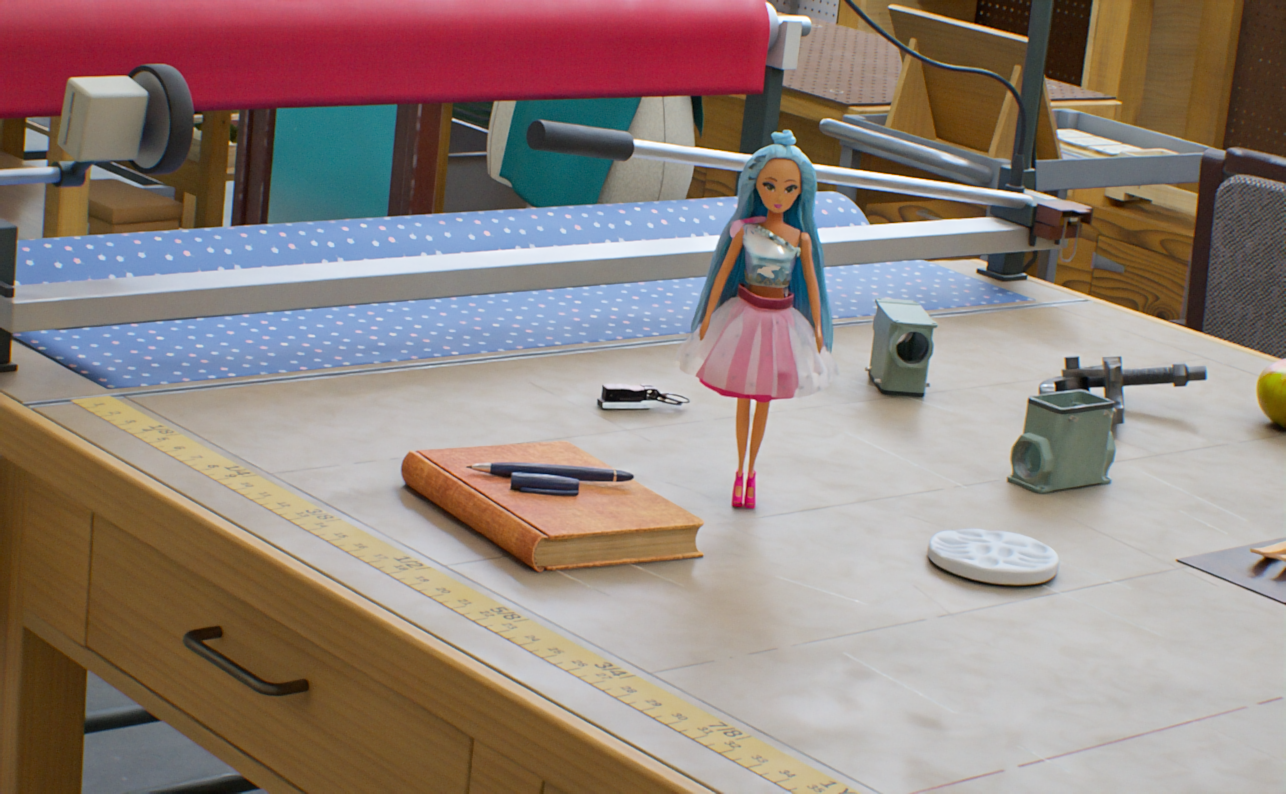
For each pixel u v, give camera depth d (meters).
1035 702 1.937
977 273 3.253
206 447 2.296
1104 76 6.451
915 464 2.469
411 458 2.245
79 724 2.546
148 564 2.302
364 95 3.089
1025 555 2.216
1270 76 6.596
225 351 2.580
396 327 2.728
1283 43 6.558
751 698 1.890
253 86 2.996
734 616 2.043
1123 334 3.038
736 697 1.889
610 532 2.114
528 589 2.051
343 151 4.779
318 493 2.212
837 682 1.935
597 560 2.119
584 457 2.287
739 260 2.279
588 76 3.281
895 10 4.220
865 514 2.314
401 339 2.689
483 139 5.879
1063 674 1.997
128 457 2.247
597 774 1.790
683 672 1.923
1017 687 1.962
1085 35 7.015
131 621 2.332
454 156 5.592
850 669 1.963
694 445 2.453
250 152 4.984
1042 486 2.429
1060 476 2.432
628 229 3.122
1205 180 4.145
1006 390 2.751
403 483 2.261
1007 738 1.867
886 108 4.329
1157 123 6.686
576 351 2.729
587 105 4.114
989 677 1.976
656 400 2.539
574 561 2.108
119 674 2.355
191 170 6.076
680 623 2.016
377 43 3.081
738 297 2.299
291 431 2.364
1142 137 4.460
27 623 2.471
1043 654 2.033
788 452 2.463
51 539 2.424
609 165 4.134
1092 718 1.918
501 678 1.876
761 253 2.240
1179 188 6.784
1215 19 6.655
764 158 2.228
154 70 2.523
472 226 3.006
